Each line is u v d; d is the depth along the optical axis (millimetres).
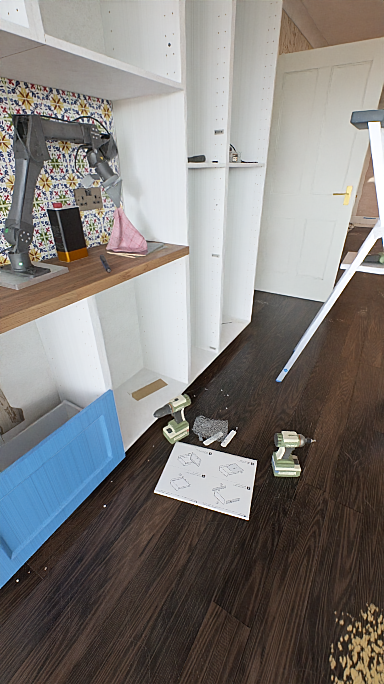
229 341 2241
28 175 920
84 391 1264
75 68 845
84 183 1135
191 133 1522
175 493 1309
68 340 1144
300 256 3014
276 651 881
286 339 2454
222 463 1438
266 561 1082
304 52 2307
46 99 1045
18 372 1206
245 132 1920
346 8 2555
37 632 922
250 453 1487
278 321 2738
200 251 1804
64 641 904
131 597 995
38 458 944
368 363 2150
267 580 1032
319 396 1849
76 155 1112
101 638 909
